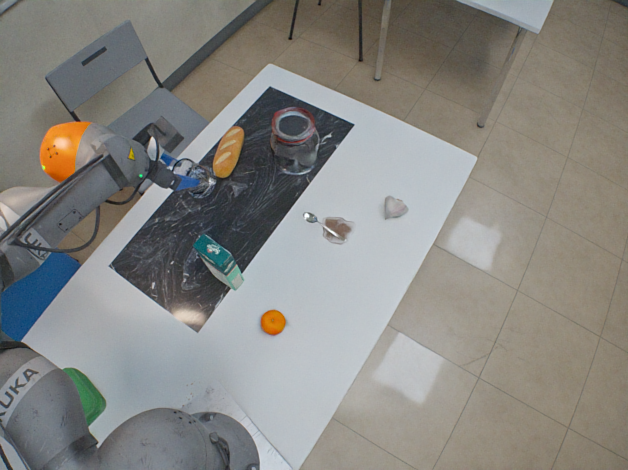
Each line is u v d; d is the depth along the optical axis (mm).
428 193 1188
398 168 1229
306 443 901
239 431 872
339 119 1319
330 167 1236
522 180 2059
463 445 1517
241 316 1040
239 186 1214
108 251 1131
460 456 1499
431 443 1527
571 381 1602
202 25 2339
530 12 1586
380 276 1079
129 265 1109
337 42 2557
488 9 1600
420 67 2440
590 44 2568
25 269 621
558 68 2445
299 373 974
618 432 1488
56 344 1011
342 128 1302
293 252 1116
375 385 1638
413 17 2670
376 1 2758
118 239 1147
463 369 1652
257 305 1052
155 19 2013
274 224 1154
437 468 1483
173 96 1757
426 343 1708
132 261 1114
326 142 1278
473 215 1974
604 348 1655
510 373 1635
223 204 1188
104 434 911
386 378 1649
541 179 2060
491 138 2185
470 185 2052
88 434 567
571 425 1520
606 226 1927
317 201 1185
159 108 1728
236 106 1358
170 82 2361
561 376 1615
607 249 1870
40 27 1493
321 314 1038
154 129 803
